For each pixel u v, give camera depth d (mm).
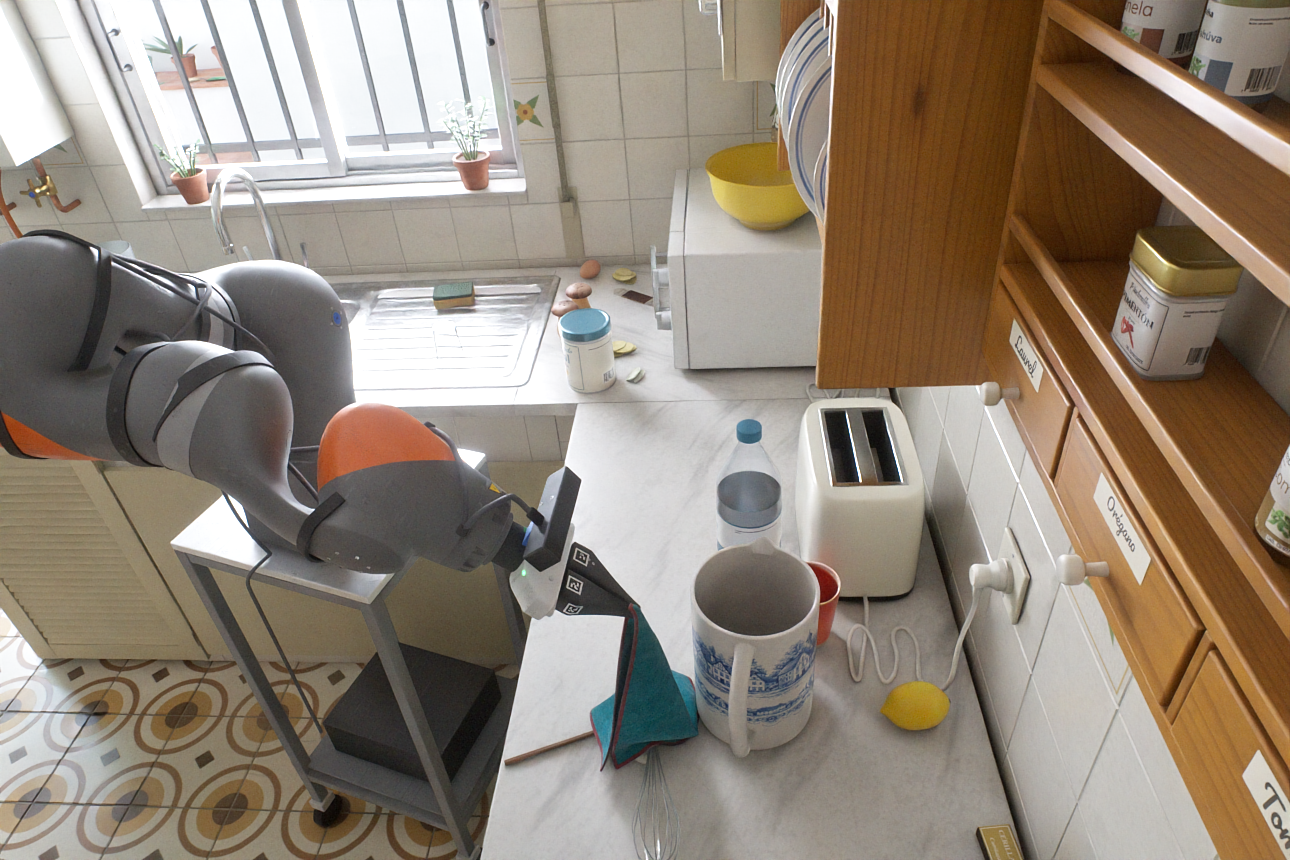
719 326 1696
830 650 1184
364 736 1758
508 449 1845
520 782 1050
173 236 2229
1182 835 622
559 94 1967
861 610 1238
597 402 1709
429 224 2173
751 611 1122
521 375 1802
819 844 965
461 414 1744
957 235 725
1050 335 581
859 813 991
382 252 2226
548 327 1964
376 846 1892
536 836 993
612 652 1205
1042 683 900
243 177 1962
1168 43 524
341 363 1303
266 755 2096
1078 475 526
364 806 1972
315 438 1336
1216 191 395
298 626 2204
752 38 1240
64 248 853
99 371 889
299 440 1327
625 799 1024
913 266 744
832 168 697
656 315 1749
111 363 1014
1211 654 383
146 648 2297
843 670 1155
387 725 1776
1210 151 435
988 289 753
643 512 1438
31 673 2347
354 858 1872
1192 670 402
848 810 995
